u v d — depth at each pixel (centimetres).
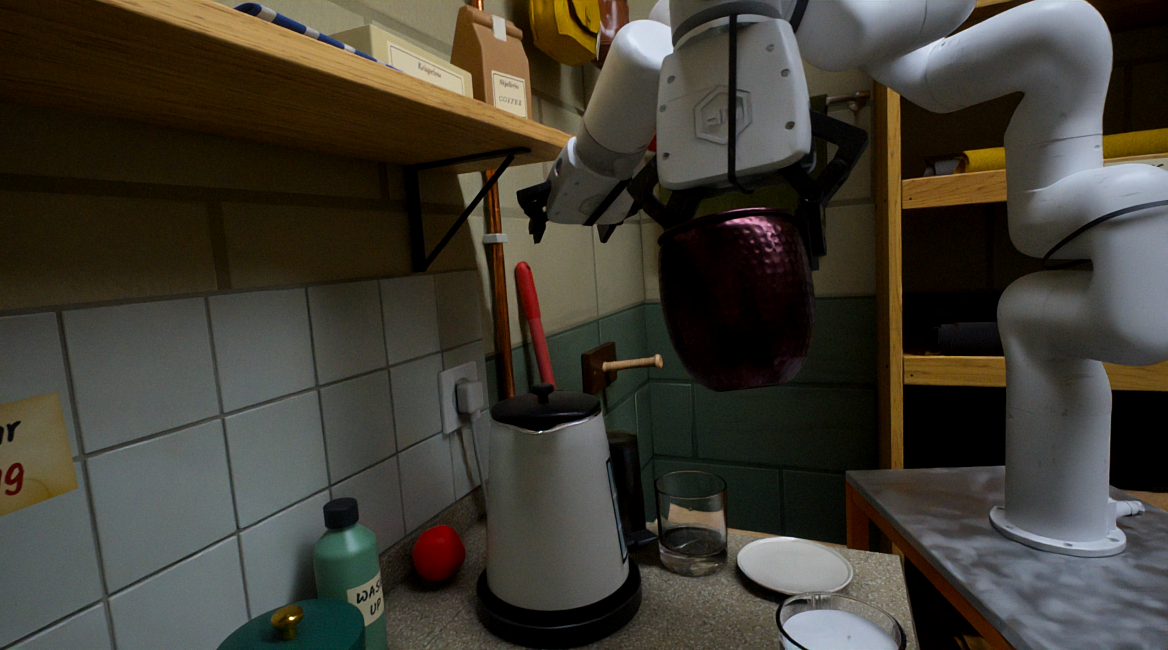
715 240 34.2
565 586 57.6
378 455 68.4
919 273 137.8
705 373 35.6
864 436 147.3
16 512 38.4
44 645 39.6
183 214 49.7
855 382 146.5
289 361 57.7
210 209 52.1
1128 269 56.9
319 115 47.6
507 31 72.4
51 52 31.1
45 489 39.7
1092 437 65.6
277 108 44.7
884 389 121.2
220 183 52.8
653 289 165.2
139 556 45.0
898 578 64.6
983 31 63.3
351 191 67.0
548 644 56.9
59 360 40.7
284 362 57.2
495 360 94.7
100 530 42.7
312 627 45.4
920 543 71.3
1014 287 70.4
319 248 62.8
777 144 37.5
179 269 49.3
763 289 33.3
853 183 141.2
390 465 70.3
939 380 103.9
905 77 70.9
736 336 33.6
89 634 42.0
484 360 89.2
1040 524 68.8
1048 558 66.1
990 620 58.1
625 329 151.9
